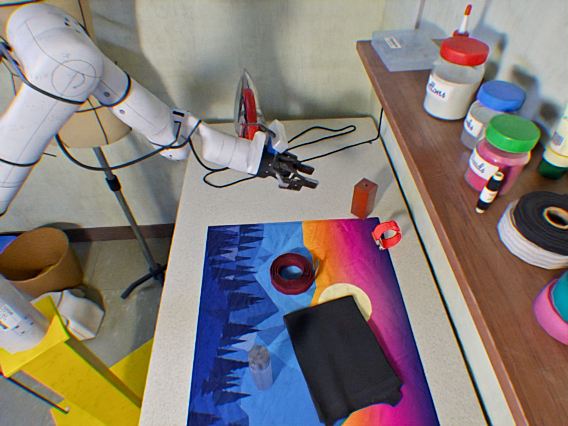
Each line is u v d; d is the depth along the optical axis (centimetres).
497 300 34.7
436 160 48.8
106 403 107.7
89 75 45.9
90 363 94.0
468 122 48.8
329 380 70.3
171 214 182.8
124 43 120.5
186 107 139.8
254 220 100.8
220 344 77.1
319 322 78.3
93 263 183.1
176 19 116.2
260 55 126.8
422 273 88.7
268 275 88.7
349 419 67.2
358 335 76.9
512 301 34.6
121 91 57.8
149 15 114.7
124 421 120.9
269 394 70.3
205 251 93.7
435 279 90.4
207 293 85.5
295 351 74.9
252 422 67.0
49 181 162.0
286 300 84.1
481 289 35.5
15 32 42.5
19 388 142.0
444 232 40.5
